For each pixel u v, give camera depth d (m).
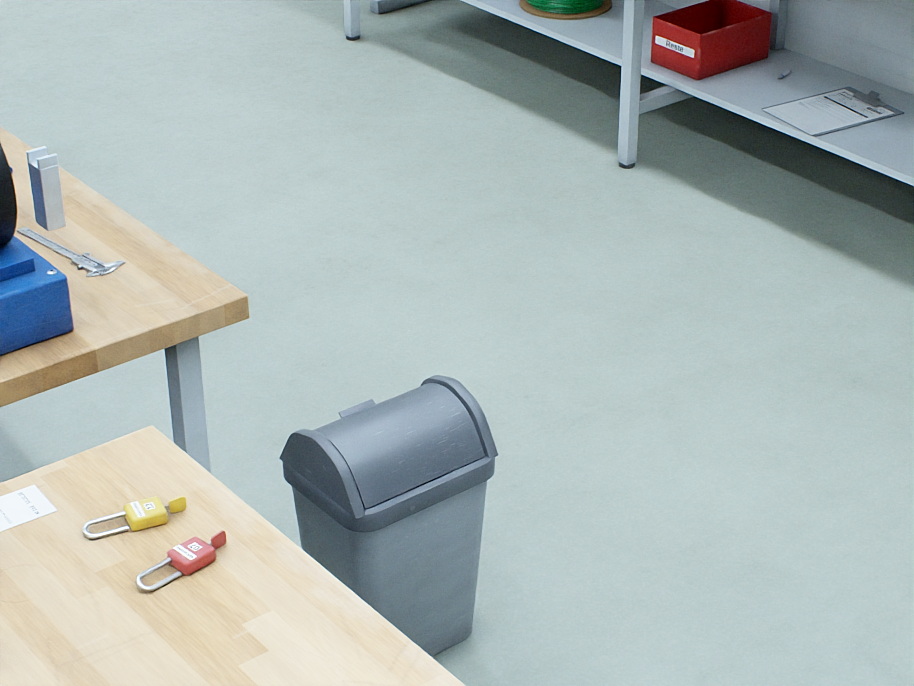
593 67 5.881
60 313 2.485
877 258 4.669
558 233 4.810
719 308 4.438
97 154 5.290
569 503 3.709
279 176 5.145
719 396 4.075
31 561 2.129
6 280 2.455
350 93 5.697
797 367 4.186
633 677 3.232
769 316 4.401
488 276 4.596
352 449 3.017
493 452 3.142
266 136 5.399
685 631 3.344
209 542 2.160
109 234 2.781
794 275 4.589
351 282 4.572
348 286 4.553
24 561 2.129
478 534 3.209
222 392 4.105
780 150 5.282
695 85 5.138
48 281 2.455
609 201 4.983
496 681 3.225
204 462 2.747
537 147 5.313
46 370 2.435
